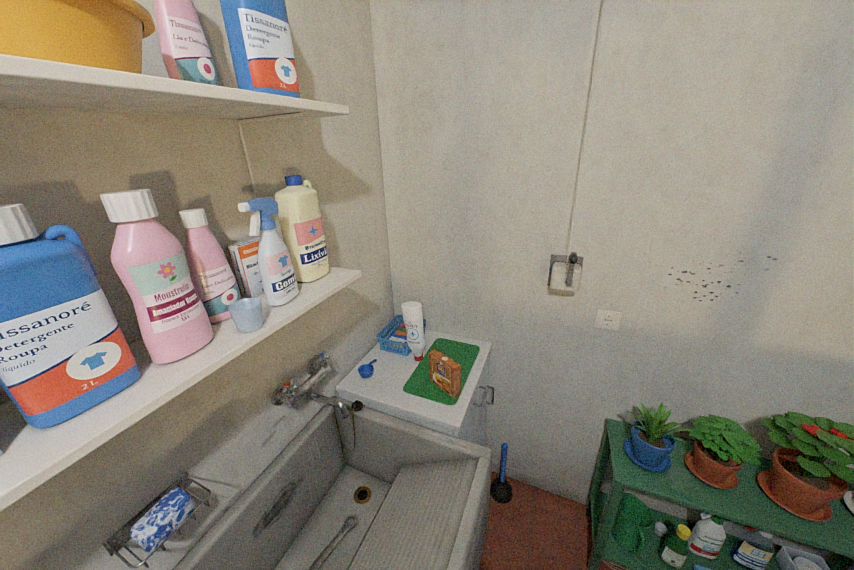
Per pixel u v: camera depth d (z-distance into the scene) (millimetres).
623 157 979
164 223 616
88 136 500
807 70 763
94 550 569
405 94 1180
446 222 1302
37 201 458
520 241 1206
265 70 616
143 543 580
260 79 614
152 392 459
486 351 1362
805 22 737
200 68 526
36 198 456
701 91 854
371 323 1404
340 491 1164
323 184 1016
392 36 1123
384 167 1325
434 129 1184
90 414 423
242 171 754
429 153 1225
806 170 827
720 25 795
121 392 461
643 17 847
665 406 1106
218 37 663
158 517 608
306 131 922
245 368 829
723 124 860
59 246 384
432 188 1273
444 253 1359
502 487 1574
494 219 1216
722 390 1107
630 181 995
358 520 1069
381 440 1101
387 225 1425
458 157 1185
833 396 981
